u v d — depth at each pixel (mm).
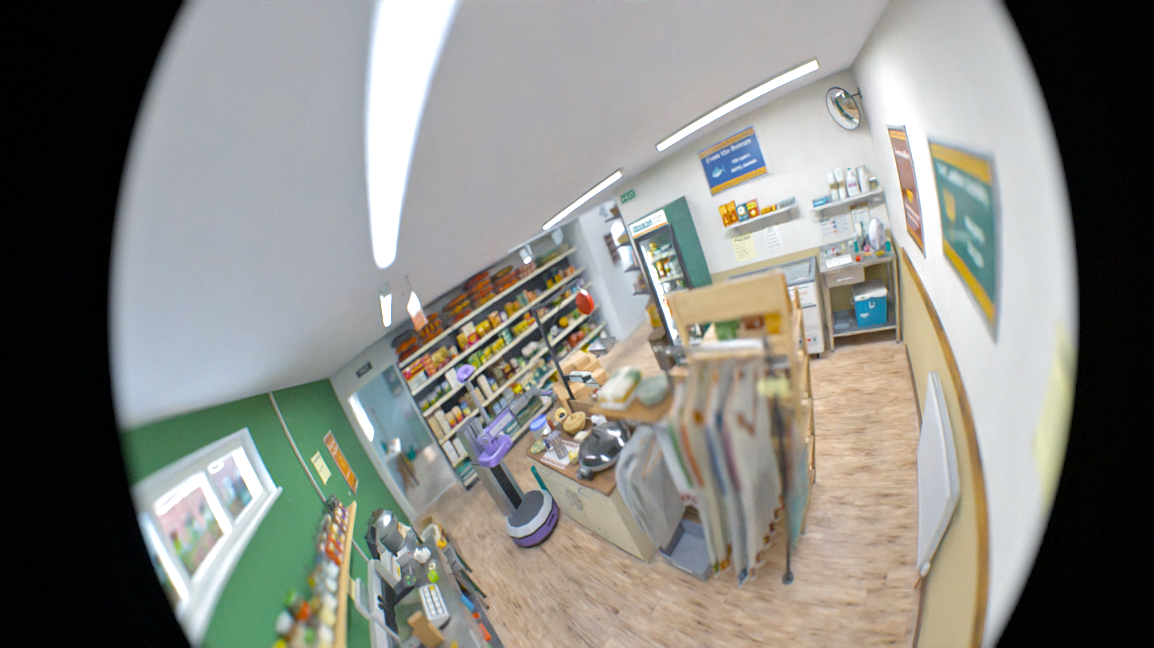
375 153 435
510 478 2877
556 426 2713
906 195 1216
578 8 437
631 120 1374
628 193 4320
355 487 2241
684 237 3572
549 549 2509
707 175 3421
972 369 476
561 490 2431
